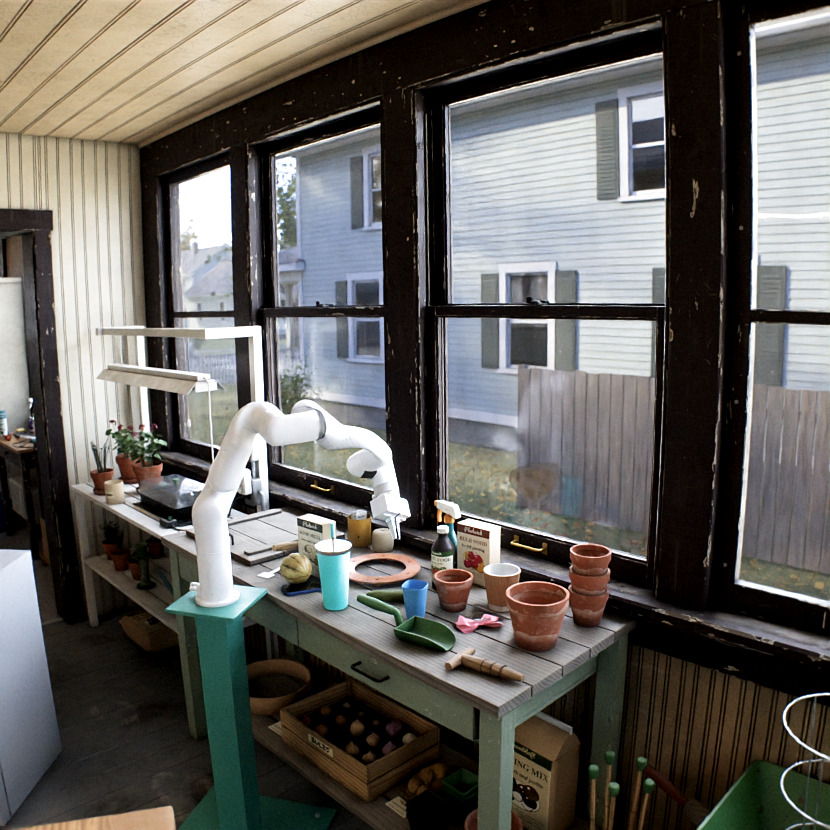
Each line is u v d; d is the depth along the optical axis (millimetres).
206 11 2044
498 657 1691
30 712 2385
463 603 1953
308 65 2608
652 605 1810
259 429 1906
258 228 3110
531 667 1636
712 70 1564
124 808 2300
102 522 3862
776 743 1635
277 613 2134
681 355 1727
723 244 1616
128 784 2433
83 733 2741
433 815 1862
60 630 3683
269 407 1949
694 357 1702
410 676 1717
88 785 2413
